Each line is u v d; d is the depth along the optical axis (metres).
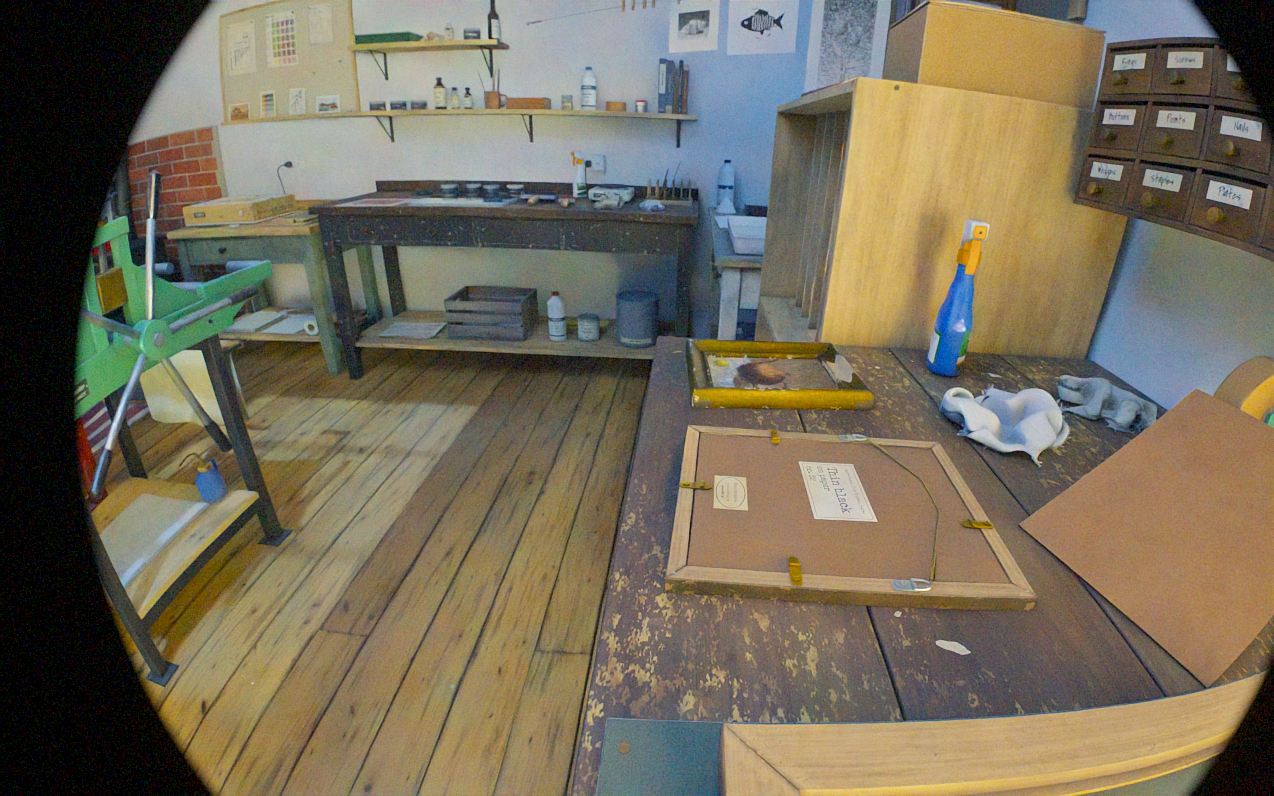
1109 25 0.859
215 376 1.379
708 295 3.215
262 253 2.498
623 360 3.158
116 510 1.368
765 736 0.263
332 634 1.348
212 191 2.830
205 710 1.078
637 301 2.702
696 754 0.286
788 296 1.772
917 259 0.866
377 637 1.358
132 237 2.598
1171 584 0.383
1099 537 0.440
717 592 0.395
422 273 3.143
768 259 1.719
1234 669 0.329
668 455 0.568
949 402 0.643
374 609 1.440
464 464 2.113
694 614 0.381
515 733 1.164
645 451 0.573
